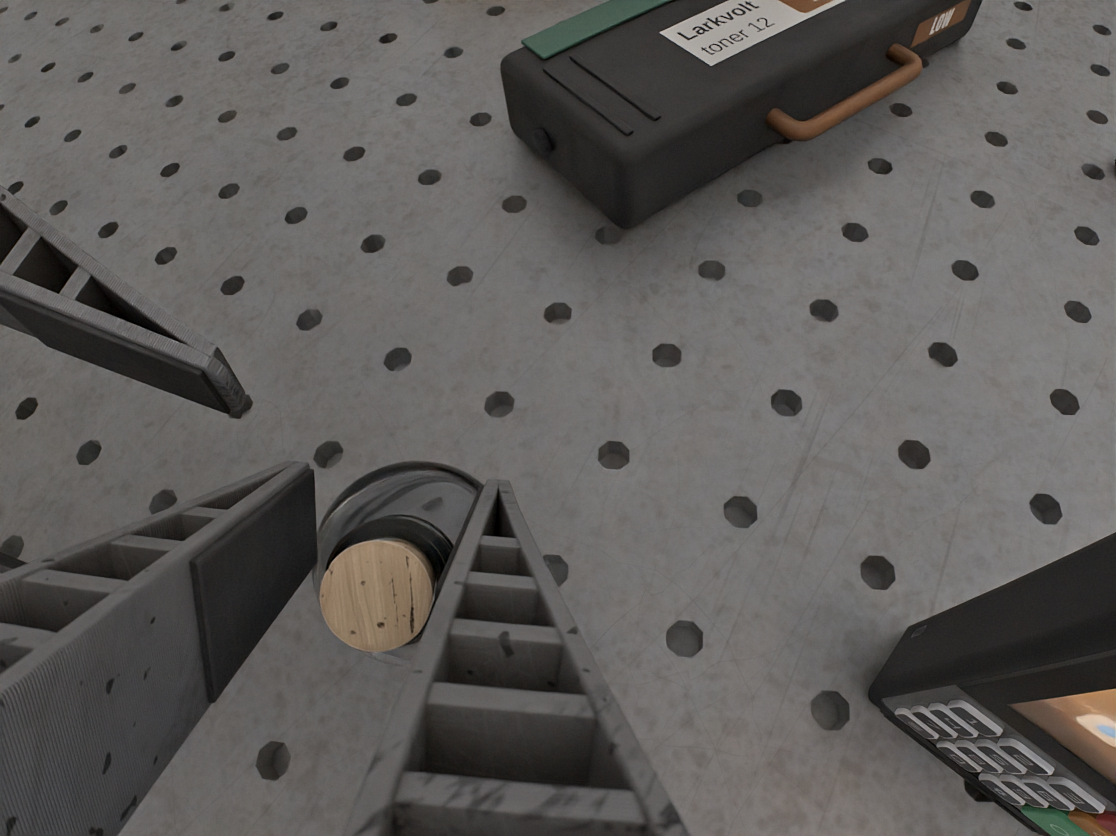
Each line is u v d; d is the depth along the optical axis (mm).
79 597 63
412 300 284
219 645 79
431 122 342
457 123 340
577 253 289
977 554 211
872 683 186
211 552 76
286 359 275
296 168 335
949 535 215
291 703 208
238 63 392
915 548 214
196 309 294
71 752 53
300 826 190
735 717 195
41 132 382
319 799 193
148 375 102
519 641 63
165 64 402
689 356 258
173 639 70
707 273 289
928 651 159
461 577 74
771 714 194
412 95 358
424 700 52
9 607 62
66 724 53
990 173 294
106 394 275
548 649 63
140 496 249
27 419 273
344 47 387
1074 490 218
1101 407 232
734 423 243
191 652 74
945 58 338
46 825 50
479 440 248
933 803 178
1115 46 337
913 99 322
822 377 249
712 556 220
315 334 280
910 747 186
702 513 227
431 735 53
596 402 252
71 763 53
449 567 78
